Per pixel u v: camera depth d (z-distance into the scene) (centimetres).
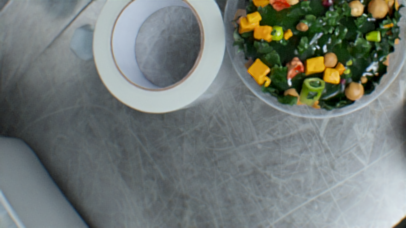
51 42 38.8
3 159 29.1
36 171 33.2
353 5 31.1
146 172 35.8
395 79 36.8
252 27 30.7
